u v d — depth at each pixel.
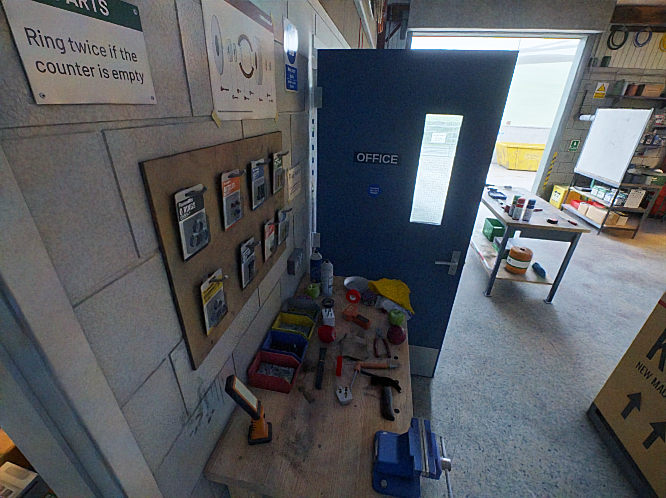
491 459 1.672
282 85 1.085
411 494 0.758
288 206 1.318
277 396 1.024
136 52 0.453
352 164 1.614
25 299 0.336
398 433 0.904
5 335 0.354
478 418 1.900
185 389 0.687
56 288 0.370
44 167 0.348
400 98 1.427
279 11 0.982
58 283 0.372
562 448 1.731
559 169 6.253
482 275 3.560
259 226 0.993
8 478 1.181
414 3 5.246
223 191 0.712
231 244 0.814
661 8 4.945
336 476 0.804
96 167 0.415
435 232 1.685
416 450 0.755
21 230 0.325
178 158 0.566
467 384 2.138
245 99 0.817
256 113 0.895
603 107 5.631
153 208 0.520
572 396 2.059
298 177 1.416
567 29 4.995
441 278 1.804
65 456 0.464
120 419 0.493
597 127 5.078
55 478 0.552
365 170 1.614
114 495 0.527
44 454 0.507
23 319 0.338
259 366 1.117
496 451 1.713
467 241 1.669
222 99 0.706
